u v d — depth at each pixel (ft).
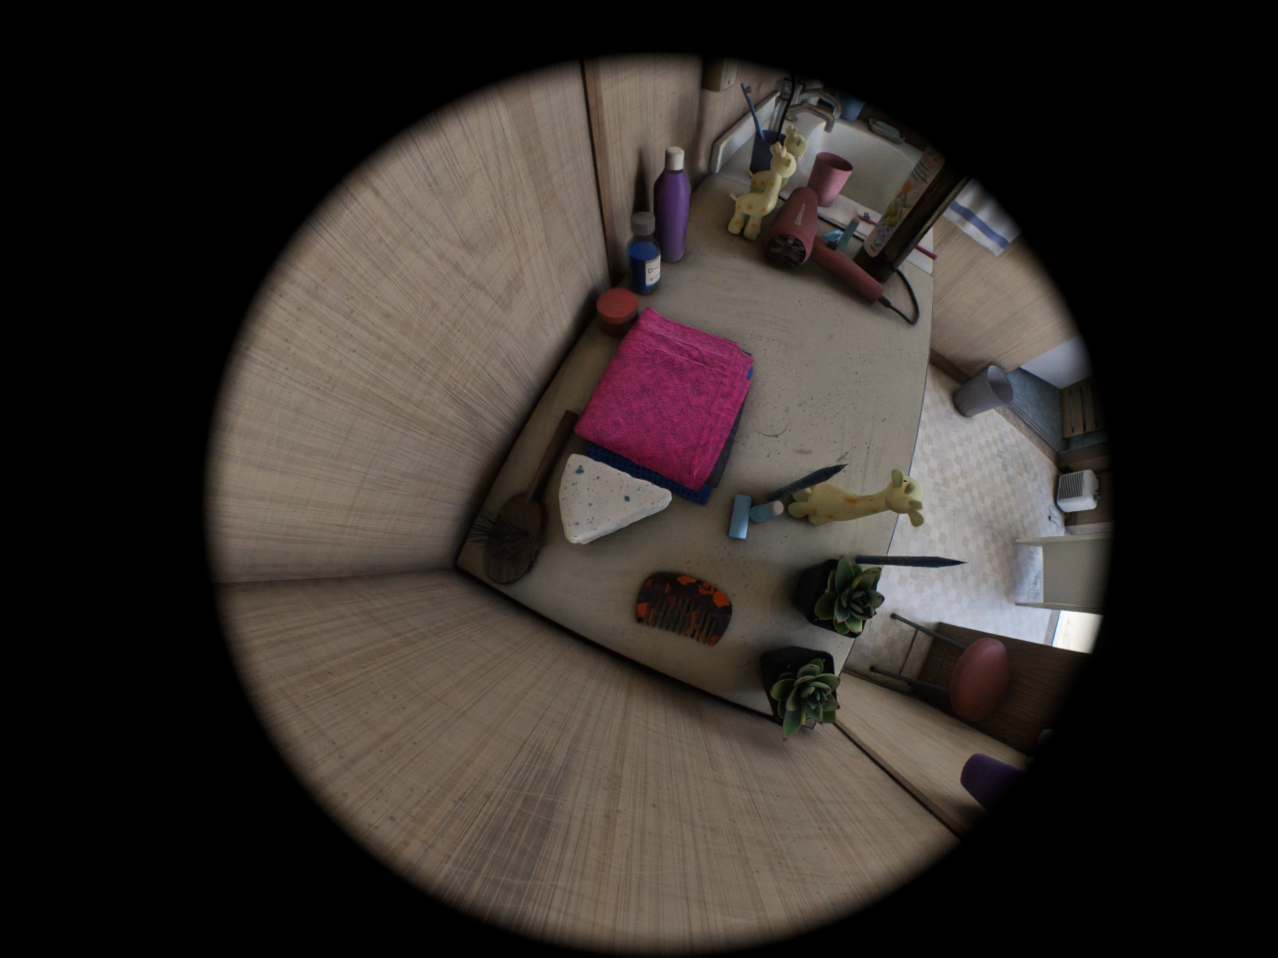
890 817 0.566
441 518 0.960
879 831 0.501
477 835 0.262
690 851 0.365
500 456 1.161
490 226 0.576
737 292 1.312
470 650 0.683
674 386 1.091
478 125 0.372
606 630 1.099
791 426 1.219
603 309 1.138
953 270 2.673
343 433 0.502
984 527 3.763
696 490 1.101
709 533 1.154
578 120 0.553
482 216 0.538
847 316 1.311
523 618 1.053
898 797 0.683
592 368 1.242
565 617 1.103
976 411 3.738
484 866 0.226
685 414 1.077
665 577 1.113
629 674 1.017
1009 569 3.672
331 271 0.328
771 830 0.461
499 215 0.577
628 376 1.095
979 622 3.554
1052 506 3.828
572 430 1.202
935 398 4.045
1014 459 3.946
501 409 1.029
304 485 0.450
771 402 1.232
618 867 0.298
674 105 0.805
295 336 0.326
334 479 0.519
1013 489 3.866
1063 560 2.854
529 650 0.849
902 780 0.787
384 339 0.499
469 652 0.673
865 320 1.312
